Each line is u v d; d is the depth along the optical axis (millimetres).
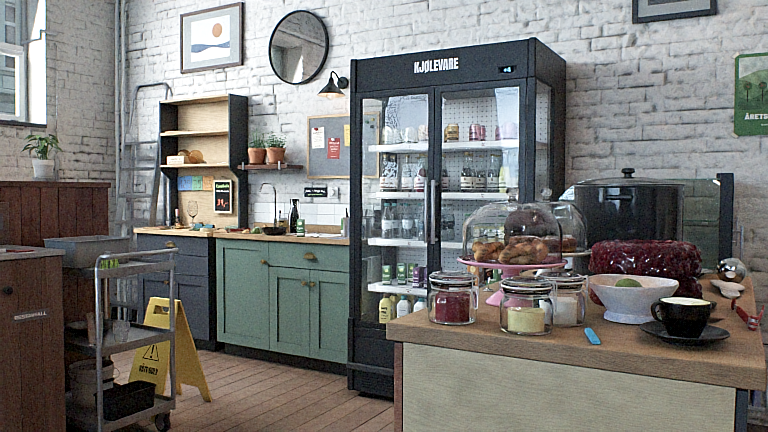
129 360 4336
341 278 3927
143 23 5447
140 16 5455
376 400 3547
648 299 1289
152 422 3175
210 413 3315
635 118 3424
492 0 3818
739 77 3153
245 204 4845
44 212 3020
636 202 1816
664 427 1070
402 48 4150
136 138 5531
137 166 5540
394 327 1339
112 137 5608
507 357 1212
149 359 3295
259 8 4761
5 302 2417
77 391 2940
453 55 3268
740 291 1738
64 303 3123
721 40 3196
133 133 5550
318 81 4496
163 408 2961
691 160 3288
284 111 4663
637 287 1275
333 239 3926
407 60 3407
